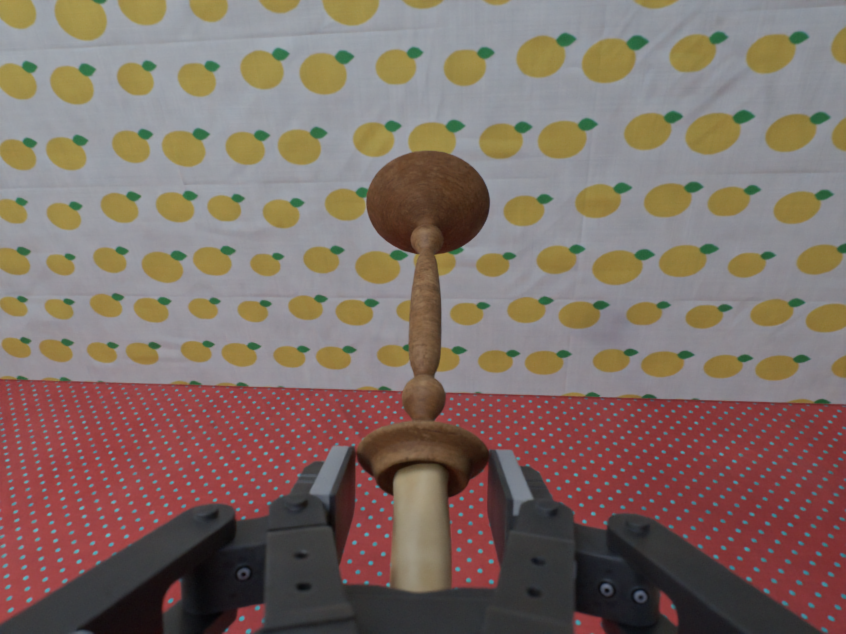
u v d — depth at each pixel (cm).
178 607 11.5
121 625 8.8
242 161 59.9
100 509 58.7
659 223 58.1
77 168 62.6
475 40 51.1
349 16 51.3
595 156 55.3
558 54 50.9
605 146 54.7
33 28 55.2
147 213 64.5
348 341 70.8
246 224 63.8
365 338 70.2
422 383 17.5
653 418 66.6
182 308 71.1
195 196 62.7
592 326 65.5
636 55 50.3
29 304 73.7
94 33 54.7
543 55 51.1
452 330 68.1
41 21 54.7
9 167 63.5
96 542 55.0
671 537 11.0
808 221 56.2
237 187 61.5
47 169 63.1
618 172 55.9
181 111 57.8
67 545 54.8
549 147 55.4
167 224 65.0
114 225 65.9
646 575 10.3
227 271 67.4
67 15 54.1
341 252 64.2
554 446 63.4
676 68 50.4
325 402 72.7
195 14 52.8
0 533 56.6
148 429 69.8
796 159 53.3
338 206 61.3
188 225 64.7
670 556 10.3
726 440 62.7
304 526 11.2
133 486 61.4
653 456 61.2
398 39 51.8
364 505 57.3
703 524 53.1
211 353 74.5
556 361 68.7
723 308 62.3
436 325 19.7
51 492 61.2
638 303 63.2
